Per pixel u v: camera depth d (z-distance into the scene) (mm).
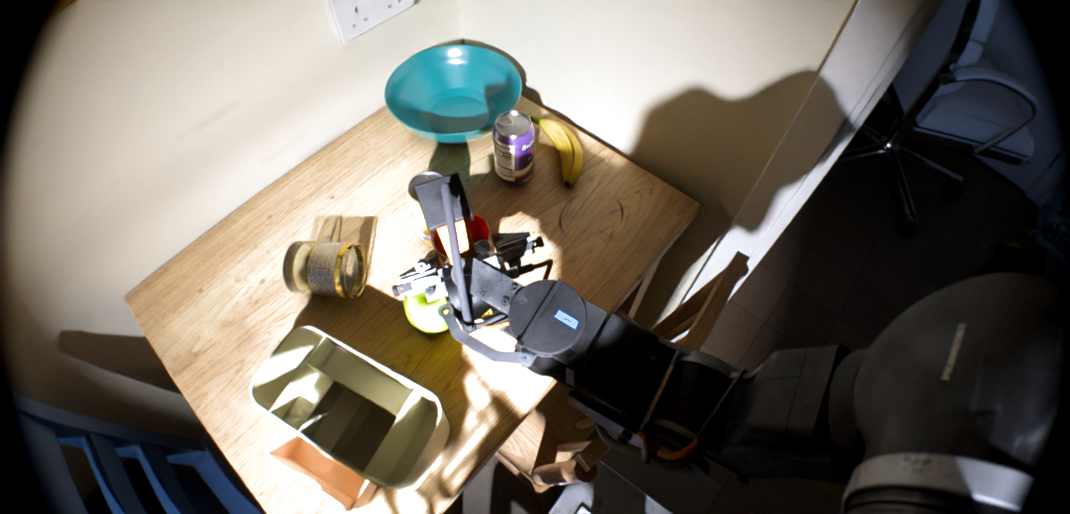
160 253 707
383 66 858
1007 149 1350
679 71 679
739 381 357
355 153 830
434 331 630
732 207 782
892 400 184
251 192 788
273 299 678
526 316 378
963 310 184
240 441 571
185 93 605
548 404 888
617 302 685
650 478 1237
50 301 586
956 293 194
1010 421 136
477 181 800
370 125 867
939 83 1225
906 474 150
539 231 749
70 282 602
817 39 517
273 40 664
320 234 739
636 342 373
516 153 722
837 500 1200
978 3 1001
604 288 697
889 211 1729
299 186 789
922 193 1784
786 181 660
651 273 939
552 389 903
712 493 1217
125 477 587
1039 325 146
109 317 686
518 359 378
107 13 468
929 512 136
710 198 803
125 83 532
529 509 1194
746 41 580
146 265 697
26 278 538
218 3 571
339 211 763
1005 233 1691
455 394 612
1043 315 148
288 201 772
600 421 385
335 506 537
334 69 780
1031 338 146
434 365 631
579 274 709
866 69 488
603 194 790
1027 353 144
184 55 575
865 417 195
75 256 591
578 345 369
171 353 629
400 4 766
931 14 443
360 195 781
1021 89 1118
